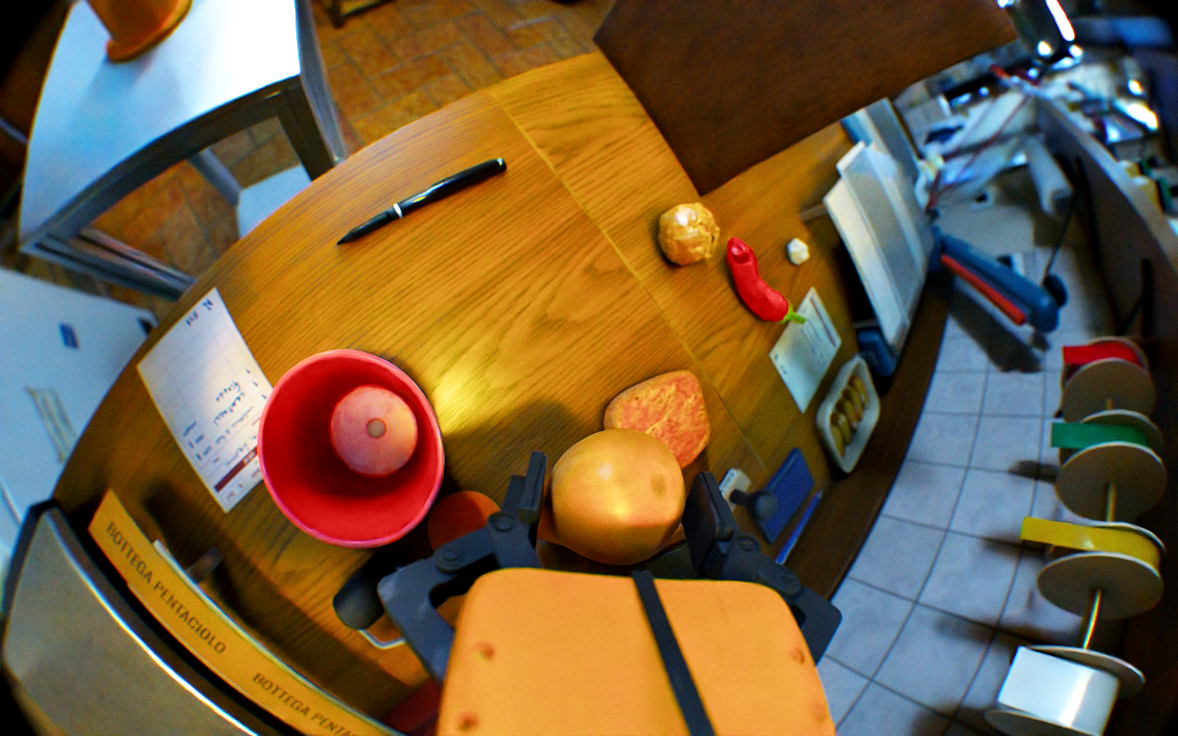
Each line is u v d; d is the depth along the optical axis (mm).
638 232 346
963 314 517
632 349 342
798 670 71
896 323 478
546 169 308
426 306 267
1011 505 255
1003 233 562
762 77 236
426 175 264
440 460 184
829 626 98
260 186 641
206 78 157
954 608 234
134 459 151
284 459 162
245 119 210
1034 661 81
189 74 145
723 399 388
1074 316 297
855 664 268
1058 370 288
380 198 248
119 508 102
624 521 142
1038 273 404
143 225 602
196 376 184
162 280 313
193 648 115
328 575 226
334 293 236
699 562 142
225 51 160
